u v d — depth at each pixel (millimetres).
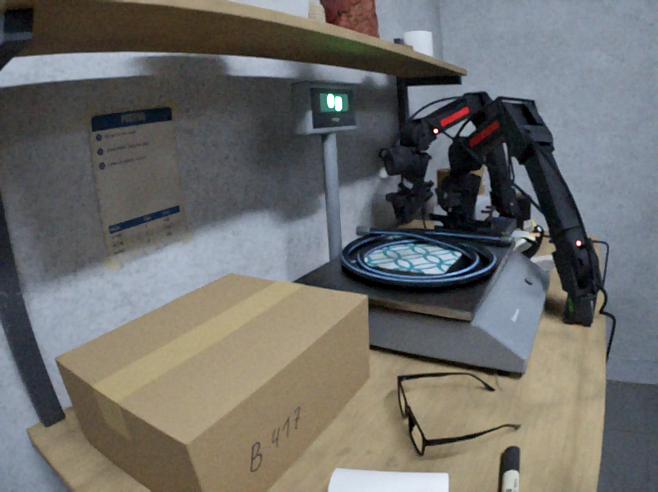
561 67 1562
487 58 1731
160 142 669
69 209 540
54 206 518
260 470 385
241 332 488
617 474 1146
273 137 916
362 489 325
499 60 1705
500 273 746
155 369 406
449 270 727
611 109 1488
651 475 1071
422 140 1077
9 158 447
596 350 593
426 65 1026
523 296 693
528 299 692
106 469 407
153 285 684
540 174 736
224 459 337
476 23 1708
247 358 430
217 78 760
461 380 579
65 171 528
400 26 1424
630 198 1531
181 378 392
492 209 1112
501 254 787
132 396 357
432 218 1068
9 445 436
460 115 1115
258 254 910
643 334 1598
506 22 1634
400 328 642
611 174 1558
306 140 1018
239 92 814
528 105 801
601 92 1493
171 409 341
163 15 393
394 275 683
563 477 359
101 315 597
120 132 600
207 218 779
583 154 1610
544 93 1637
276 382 403
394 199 1155
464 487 379
